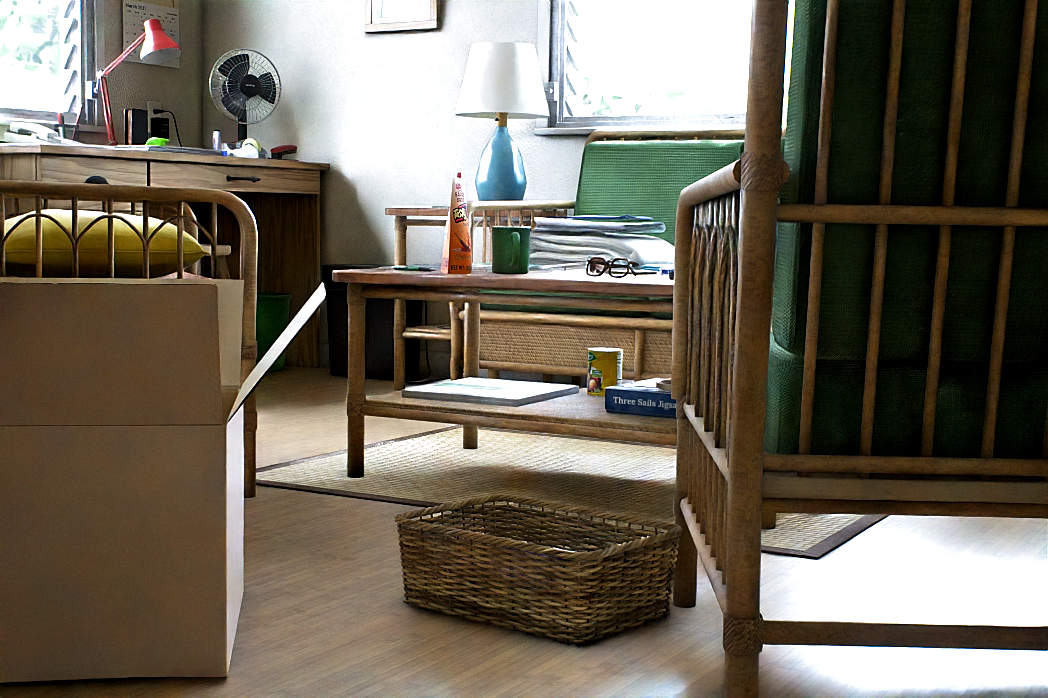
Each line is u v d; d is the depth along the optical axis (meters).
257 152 4.969
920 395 1.460
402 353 4.619
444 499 2.835
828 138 1.366
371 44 5.119
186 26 5.419
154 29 4.792
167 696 1.667
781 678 1.769
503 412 2.879
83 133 5.011
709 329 1.743
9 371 1.636
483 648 1.873
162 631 1.720
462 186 2.938
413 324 4.954
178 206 2.753
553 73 4.776
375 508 2.758
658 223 4.126
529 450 3.450
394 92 5.085
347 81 5.181
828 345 1.434
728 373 1.556
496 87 4.488
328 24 5.204
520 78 4.506
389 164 5.116
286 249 5.302
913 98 1.366
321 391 4.577
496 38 4.868
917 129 1.374
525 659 1.829
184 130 5.441
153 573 1.713
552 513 2.177
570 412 2.893
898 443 1.464
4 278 2.161
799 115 1.389
